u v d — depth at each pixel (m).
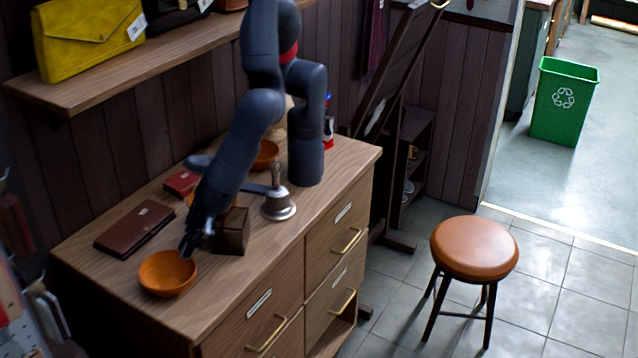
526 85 3.487
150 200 1.299
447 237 1.915
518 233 2.638
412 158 2.625
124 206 1.311
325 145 1.551
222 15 1.277
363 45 2.251
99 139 1.212
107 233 1.187
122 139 1.278
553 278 2.361
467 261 1.811
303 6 1.396
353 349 2.025
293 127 1.316
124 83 0.940
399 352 2.015
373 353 2.010
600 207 2.834
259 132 0.940
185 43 1.105
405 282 2.340
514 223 2.707
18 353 0.777
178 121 1.444
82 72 0.973
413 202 2.846
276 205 1.271
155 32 1.133
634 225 2.697
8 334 0.749
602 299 2.240
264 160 1.409
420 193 2.863
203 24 1.216
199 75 1.463
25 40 0.959
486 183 2.827
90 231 1.224
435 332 2.100
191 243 0.996
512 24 2.222
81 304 1.234
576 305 2.215
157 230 1.226
